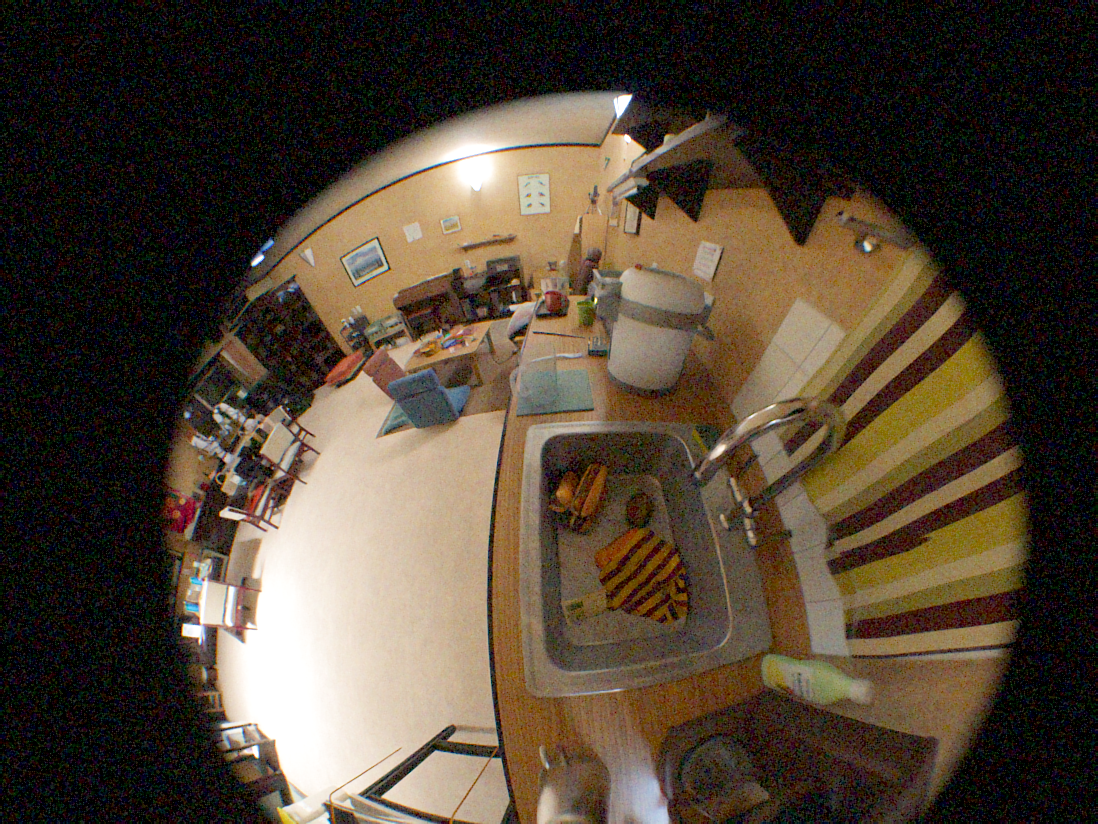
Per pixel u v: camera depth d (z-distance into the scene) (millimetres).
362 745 666
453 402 1549
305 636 848
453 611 1089
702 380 548
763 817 78
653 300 298
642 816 211
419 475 1388
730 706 281
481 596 1134
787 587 343
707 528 423
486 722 886
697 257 369
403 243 1016
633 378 483
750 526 345
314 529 1161
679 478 523
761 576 379
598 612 491
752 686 303
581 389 524
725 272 316
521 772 239
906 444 91
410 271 1426
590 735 273
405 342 2207
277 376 1081
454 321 2409
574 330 681
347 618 974
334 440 1529
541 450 452
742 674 312
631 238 731
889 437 108
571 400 505
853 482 161
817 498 218
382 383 1480
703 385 549
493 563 364
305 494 1272
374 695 829
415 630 1023
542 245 1651
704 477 225
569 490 500
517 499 409
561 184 885
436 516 1282
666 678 308
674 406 532
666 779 218
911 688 88
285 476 1071
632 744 269
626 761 257
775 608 357
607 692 299
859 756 74
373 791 256
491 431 1550
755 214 146
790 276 180
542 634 327
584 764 236
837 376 150
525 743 260
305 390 1642
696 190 192
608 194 786
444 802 630
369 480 1357
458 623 1069
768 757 191
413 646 988
